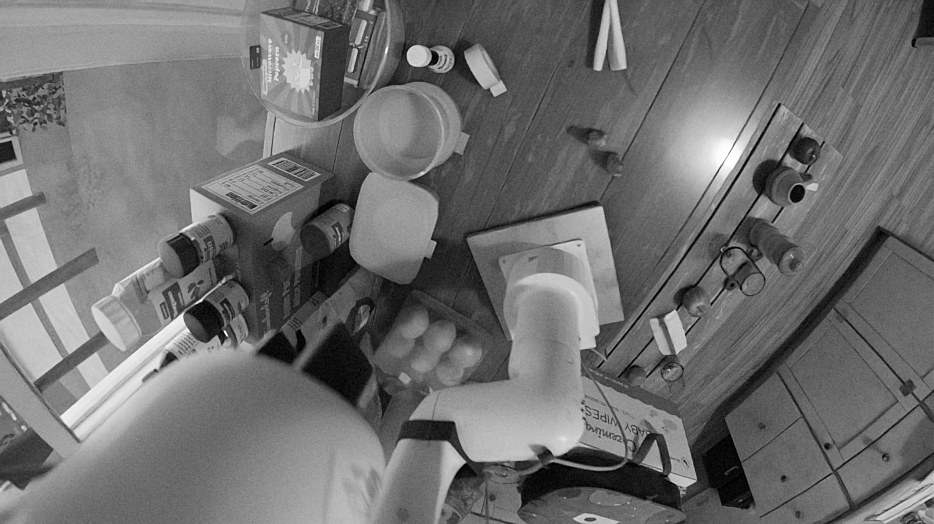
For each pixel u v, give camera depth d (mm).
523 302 440
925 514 681
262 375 51
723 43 355
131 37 259
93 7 172
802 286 1318
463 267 551
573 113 426
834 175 1081
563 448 271
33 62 161
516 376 352
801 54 920
